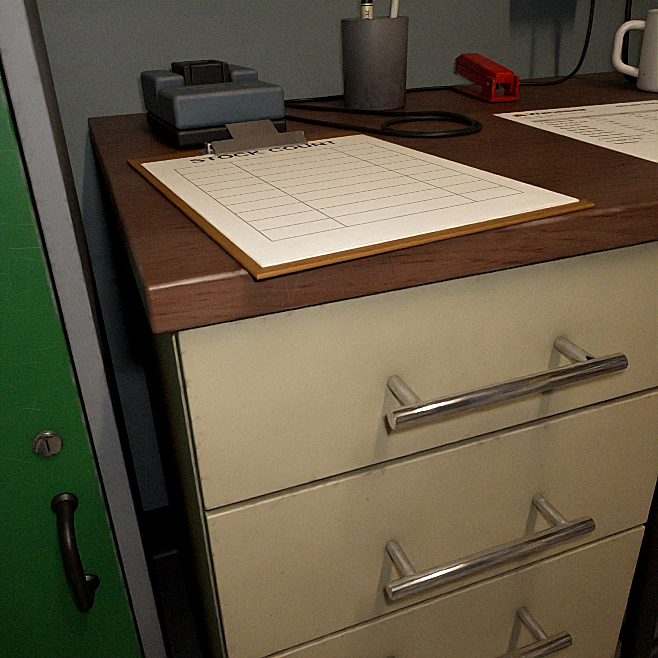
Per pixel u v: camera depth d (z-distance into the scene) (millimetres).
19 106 403
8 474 502
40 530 532
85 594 520
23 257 440
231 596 447
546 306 440
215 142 579
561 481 524
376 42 752
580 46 1047
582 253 416
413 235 367
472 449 472
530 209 400
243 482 410
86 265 589
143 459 1077
